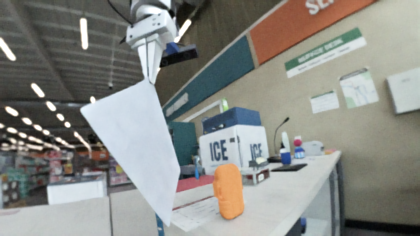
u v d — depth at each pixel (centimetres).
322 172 54.2
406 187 79.9
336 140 133.9
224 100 202.1
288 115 180.1
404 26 70.0
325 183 77.4
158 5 22.3
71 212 37.5
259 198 38.8
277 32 177.4
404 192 80.8
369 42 97.2
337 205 102.1
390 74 87.6
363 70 106.3
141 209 40.4
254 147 182.1
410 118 78.0
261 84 211.4
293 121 174.9
